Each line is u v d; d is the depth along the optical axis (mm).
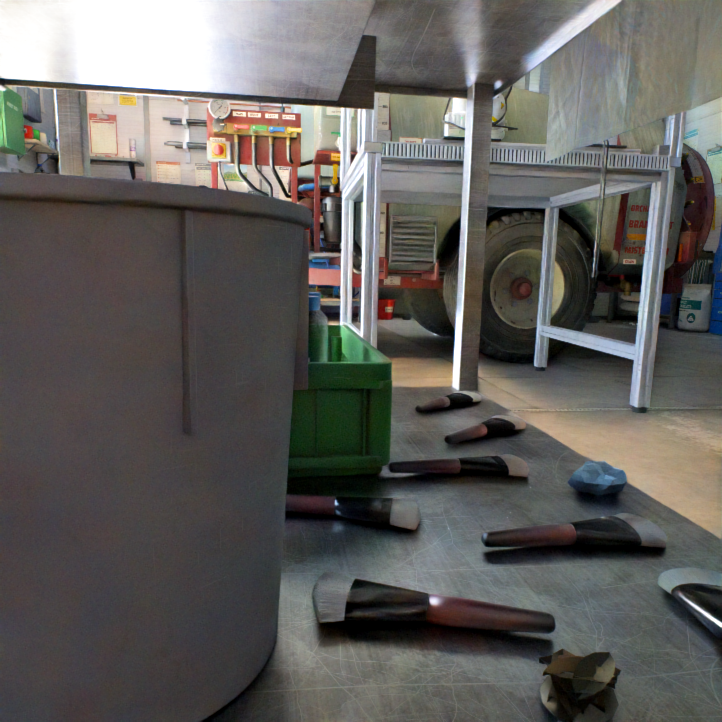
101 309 208
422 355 3185
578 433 1690
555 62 797
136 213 206
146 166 5169
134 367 217
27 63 620
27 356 207
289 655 317
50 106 4922
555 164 1741
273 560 299
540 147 1773
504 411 887
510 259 2913
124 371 216
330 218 2775
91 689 240
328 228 2788
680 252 3002
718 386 2474
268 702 282
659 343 4019
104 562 229
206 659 263
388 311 5414
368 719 273
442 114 2730
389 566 414
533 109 2883
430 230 2737
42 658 235
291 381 297
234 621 272
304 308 309
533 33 752
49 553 224
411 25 736
